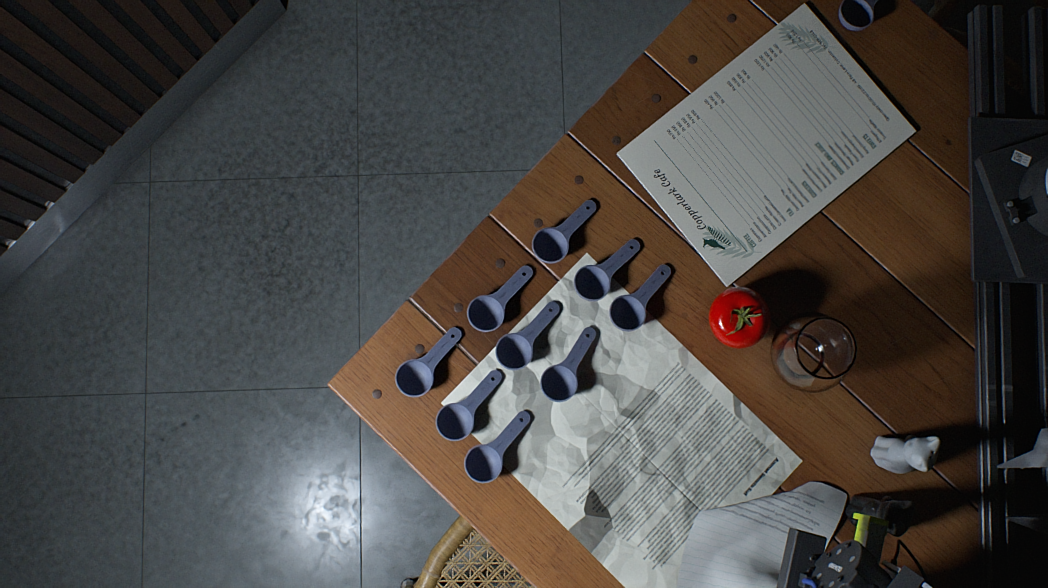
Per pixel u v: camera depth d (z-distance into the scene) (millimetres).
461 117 1961
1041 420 1119
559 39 1983
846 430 1139
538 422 1139
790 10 1205
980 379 1134
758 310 1102
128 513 1860
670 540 1122
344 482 1868
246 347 1901
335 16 1988
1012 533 1094
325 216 1935
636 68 1195
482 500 1128
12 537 1855
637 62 1196
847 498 1129
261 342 1903
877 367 1148
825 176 1174
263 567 1848
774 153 1177
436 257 1925
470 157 1951
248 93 1967
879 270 1163
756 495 1129
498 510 1127
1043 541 1110
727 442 1136
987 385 1115
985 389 1117
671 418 1140
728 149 1178
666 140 1179
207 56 1880
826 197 1170
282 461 1873
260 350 1901
